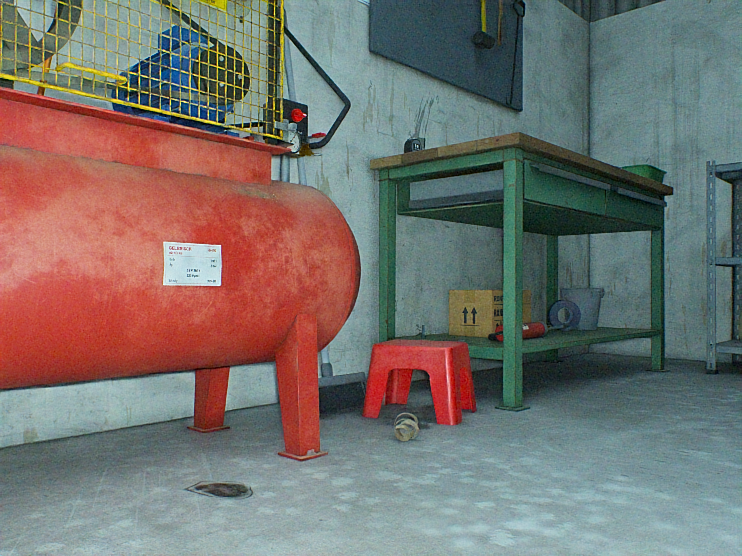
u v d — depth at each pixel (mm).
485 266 2937
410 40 2507
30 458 1372
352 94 2300
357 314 2315
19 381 1078
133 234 1094
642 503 1099
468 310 2449
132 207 1111
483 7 2816
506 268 1972
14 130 1045
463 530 972
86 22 1601
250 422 1752
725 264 2963
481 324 2407
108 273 1058
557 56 3468
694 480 1234
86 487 1174
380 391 1821
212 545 911
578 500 1113
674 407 2005
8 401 1468
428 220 2625
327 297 1433
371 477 1244
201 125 1390
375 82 2390
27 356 1023
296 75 2107
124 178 1140
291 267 1344
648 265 3517
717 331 3276
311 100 2155
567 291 2898
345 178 2272
